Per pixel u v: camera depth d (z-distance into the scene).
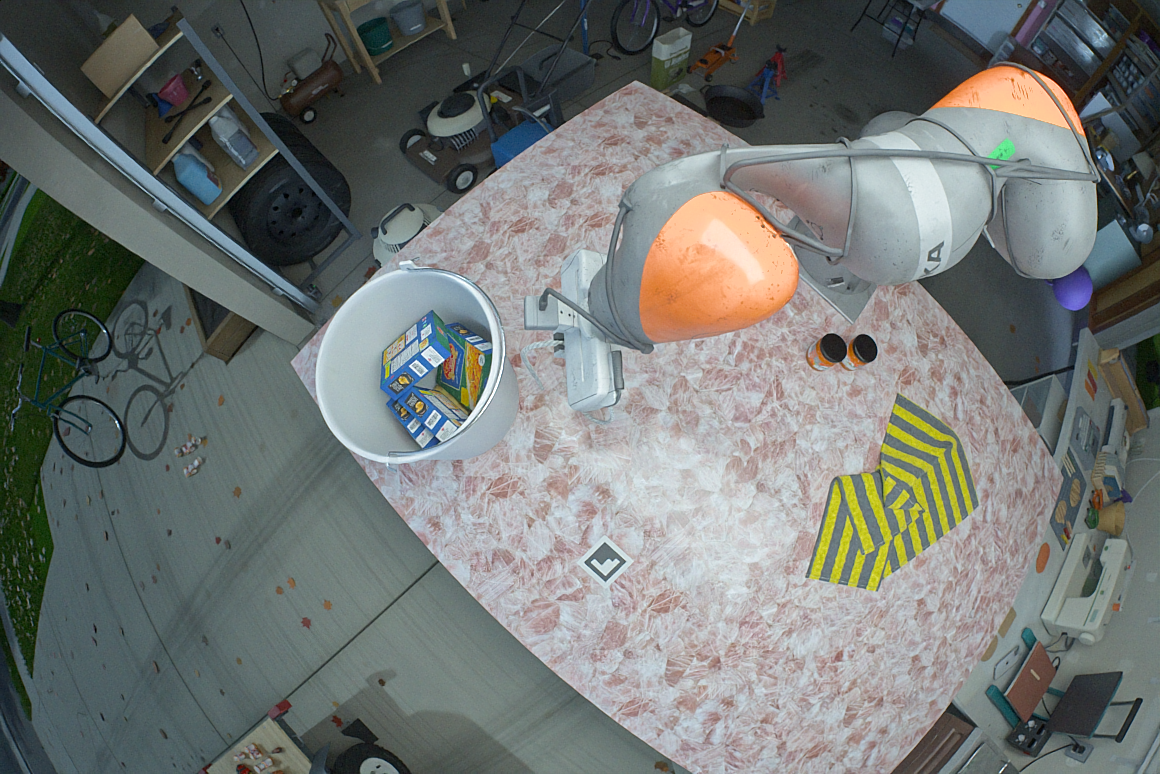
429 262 0.938
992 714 0.643
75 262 2.467
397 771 1.268
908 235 0.237
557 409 0.835
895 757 0.558
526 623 0.731
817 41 2.445
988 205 0.210
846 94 2.240
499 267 0.922
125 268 2.247
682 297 0.305
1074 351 1.644
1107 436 0.810
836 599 0.700
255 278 1.539
